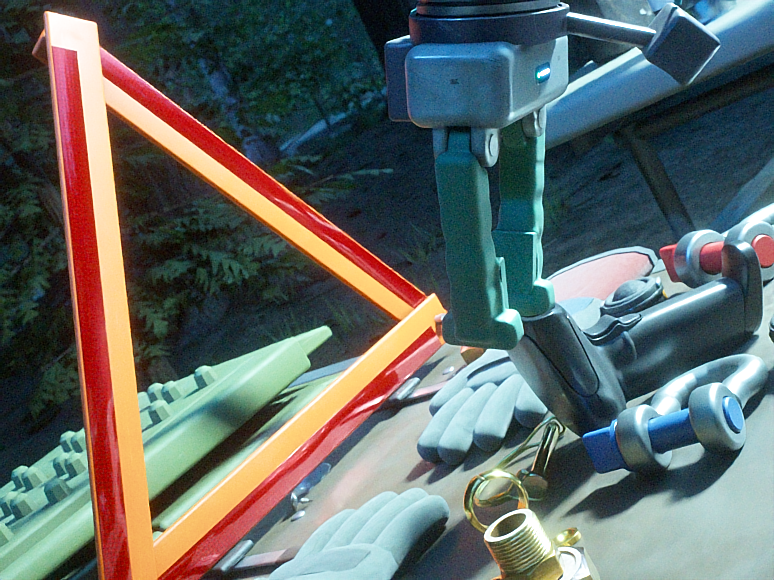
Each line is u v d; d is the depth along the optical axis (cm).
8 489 112.0
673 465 61.7
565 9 50.1
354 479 87.9
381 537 67.2
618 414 67.0
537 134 55.2
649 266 92.2
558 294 92.2
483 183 50.0
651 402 66.2
